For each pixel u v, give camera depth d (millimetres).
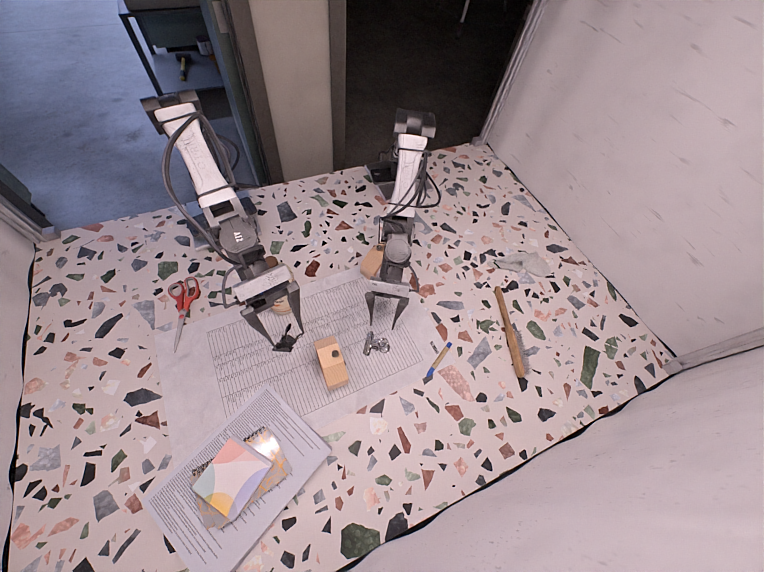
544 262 1026
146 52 2754
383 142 2424
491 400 788
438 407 768
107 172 2011
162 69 2404
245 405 700
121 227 944
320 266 940
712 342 811
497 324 898
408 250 707
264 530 594
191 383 742
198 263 906
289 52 1123
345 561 606
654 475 383
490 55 3336
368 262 856
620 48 797
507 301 940
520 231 1088
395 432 731
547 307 942
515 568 333
